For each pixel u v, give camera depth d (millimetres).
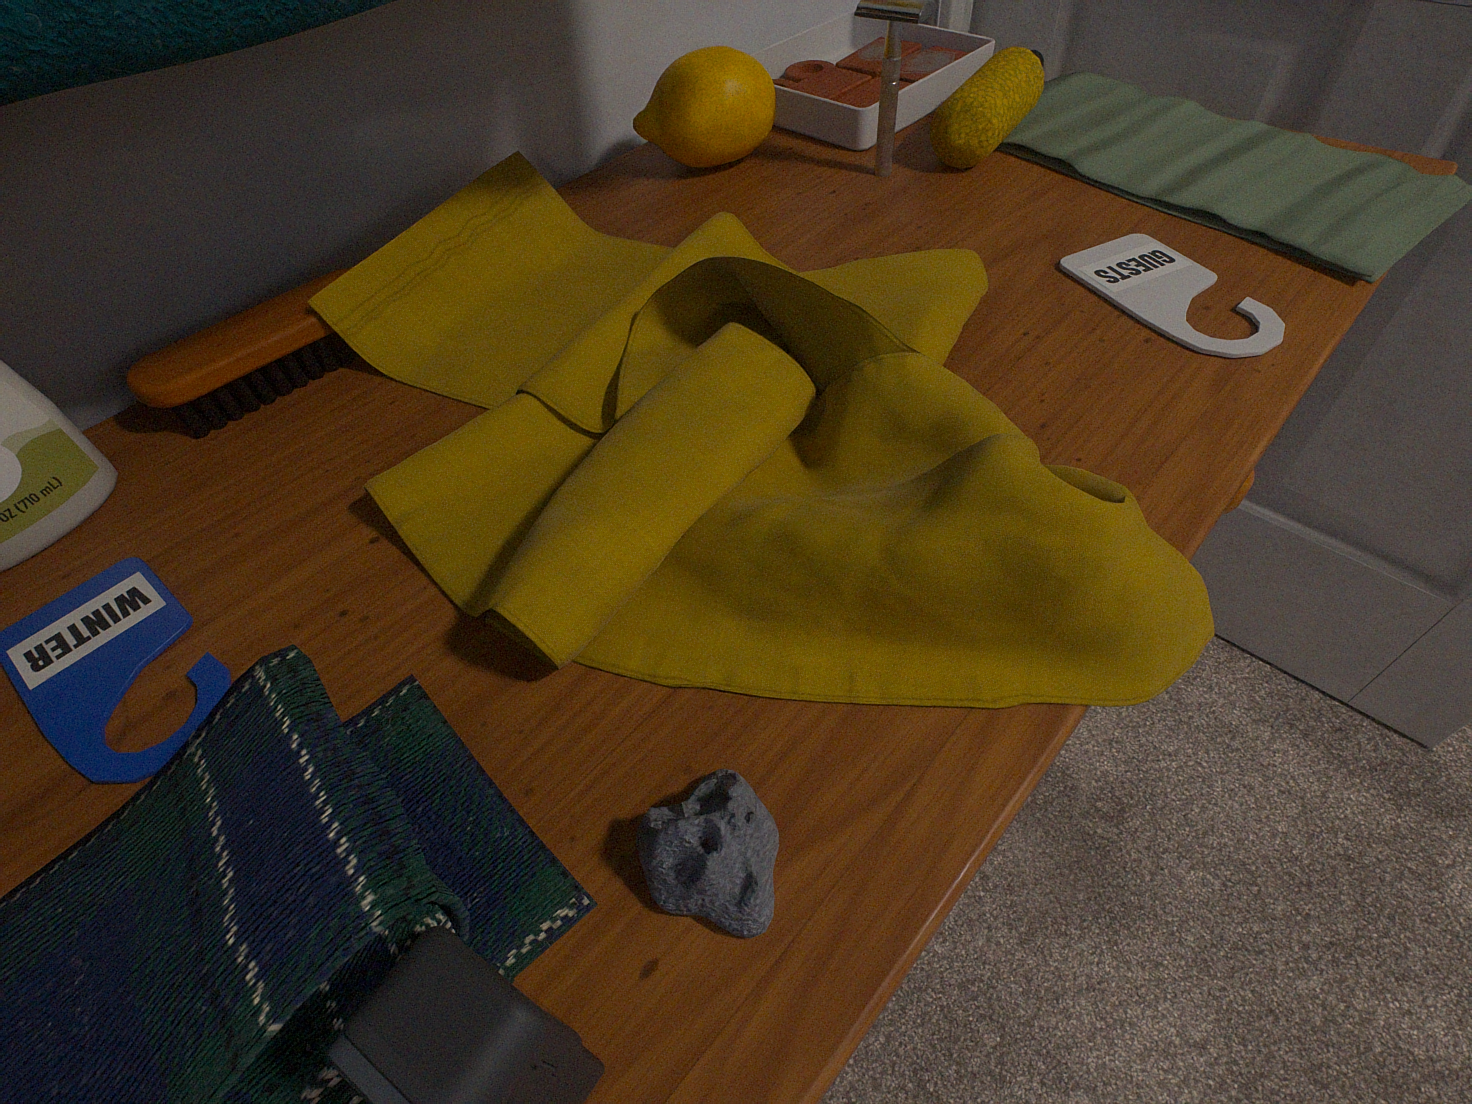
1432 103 661
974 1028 871
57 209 384
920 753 271
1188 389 381
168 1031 179
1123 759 1057
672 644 304
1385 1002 859
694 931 239
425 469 356
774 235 504
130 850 220
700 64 514
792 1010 224
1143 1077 832
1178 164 509
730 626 305
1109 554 249
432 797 250
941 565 260
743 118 527
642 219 530
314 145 454
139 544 364
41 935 210
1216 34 738
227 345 404
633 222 528
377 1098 152
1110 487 278
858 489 322
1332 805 999
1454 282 725
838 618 288
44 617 334
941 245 482
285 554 353
